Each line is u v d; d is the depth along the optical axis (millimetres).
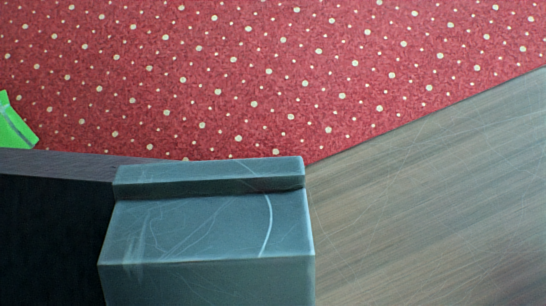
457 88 1187
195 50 1242
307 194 332
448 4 1253
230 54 1235
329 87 1200
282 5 1269
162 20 1271
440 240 320
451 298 310
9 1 1310
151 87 1218
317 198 331
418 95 1185
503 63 1201
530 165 332
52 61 1251
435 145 338
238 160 88
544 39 1215
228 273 74
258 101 1197
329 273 317
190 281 74
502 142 337
